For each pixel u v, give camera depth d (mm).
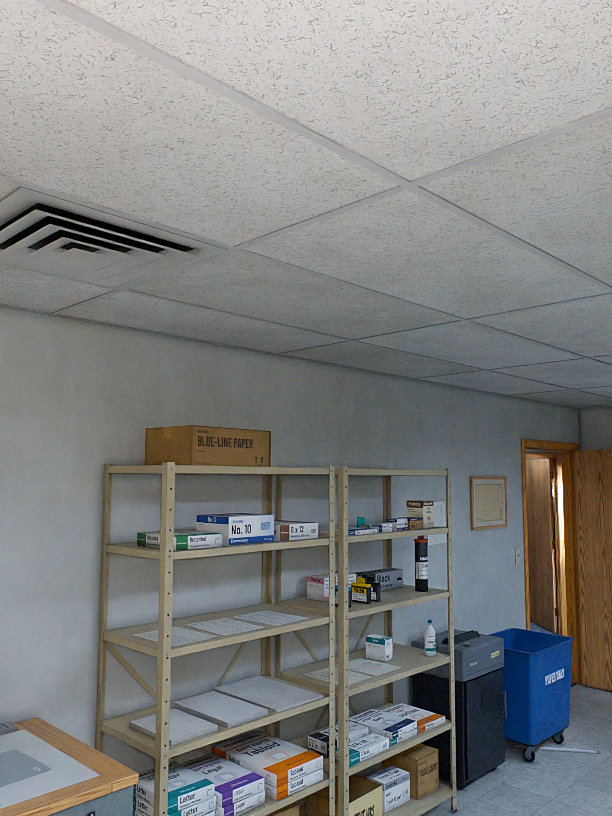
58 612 2672
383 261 2058
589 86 1137
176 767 2770
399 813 3434
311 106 1201
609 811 3707
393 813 3434
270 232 1815
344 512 3215
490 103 1190
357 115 1230
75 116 1235
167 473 2530
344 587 3180
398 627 4187
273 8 951
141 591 2939
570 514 6158
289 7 949
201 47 1037
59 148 1355
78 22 980
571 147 1346
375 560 4073
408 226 1771
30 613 2594
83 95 1167
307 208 1653
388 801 3461
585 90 1149
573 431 6194
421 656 3760
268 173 1464
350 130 1283
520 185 1521
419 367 4013
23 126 1271
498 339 3200
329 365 3898
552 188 1536
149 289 2367
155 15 966
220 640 2655
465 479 4844
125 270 2070
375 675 3391
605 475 5938
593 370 4107
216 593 3222
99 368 2868
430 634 3775
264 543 2868
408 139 1316
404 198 1595
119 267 2063
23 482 2608
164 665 2466
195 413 3205
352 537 3247
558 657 4541
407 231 1807
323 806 3252
